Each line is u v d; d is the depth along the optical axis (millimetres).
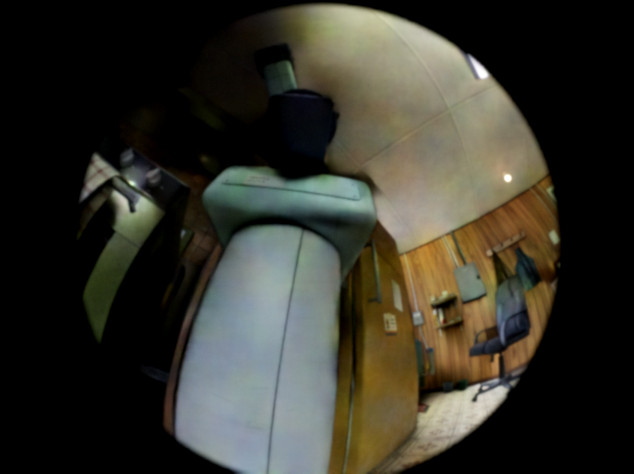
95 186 103
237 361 91
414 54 680
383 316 709
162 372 216
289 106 145
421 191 1837
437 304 1961
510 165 1157
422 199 1927
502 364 629
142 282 267
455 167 1479
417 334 1969
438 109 1045
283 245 161
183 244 726
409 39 562
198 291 333
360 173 1776
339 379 508
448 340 1595
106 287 131
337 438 343
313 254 171
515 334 613
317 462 60
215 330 106
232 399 73
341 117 1309
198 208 942
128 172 208
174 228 374
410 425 491
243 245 162
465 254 1963
